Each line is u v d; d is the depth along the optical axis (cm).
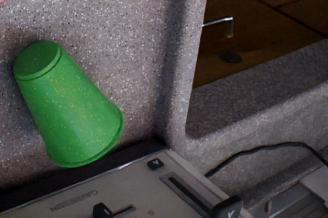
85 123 58.1
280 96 89.0
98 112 59.0
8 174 64.8
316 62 98.9
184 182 67.0
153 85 72.9
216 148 81.0
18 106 62.0
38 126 59.5
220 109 84.9
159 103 73.8
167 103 72.6
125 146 74.4
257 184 98.4
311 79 93.9
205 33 108.1
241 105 86.2
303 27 113.4
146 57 70.3
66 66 57.0
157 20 69.0
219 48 103.7
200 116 83.1
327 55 101.3
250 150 92.2
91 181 66.2
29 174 66.7
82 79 58.4
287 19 115.9
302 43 107.7
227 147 88.3
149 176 67.7
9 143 63.2
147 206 63.4
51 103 56.7
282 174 101.0
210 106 85.4
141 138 75.6
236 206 60.6
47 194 64.1
